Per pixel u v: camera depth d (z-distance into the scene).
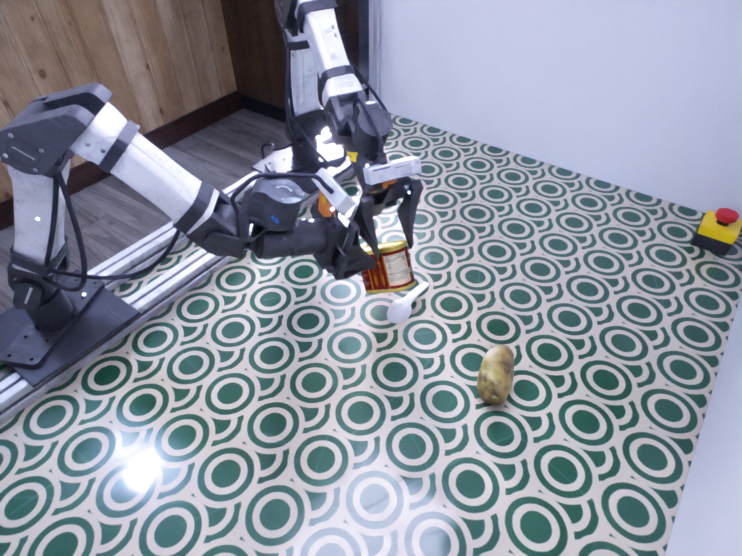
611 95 1.174
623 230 1.153
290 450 0.772
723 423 0.698
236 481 0.738
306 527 0.692
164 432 0.796
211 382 0.862
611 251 1.101
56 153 0.626
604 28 1.108
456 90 1.401
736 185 1.127
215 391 0.849
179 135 2.942
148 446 0.779
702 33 1.013
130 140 0.648
